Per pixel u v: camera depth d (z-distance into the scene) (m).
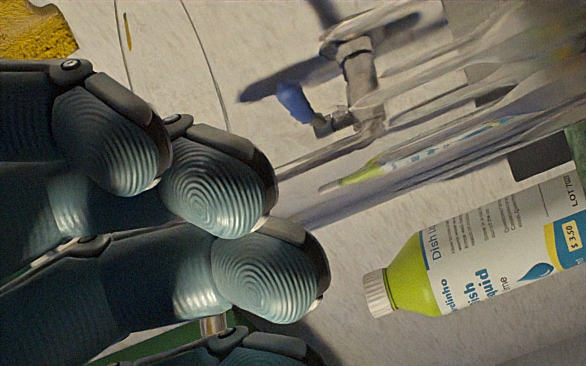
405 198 1.023
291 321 0.181
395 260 0.931
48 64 0.173
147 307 0.198
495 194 1.057
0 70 0.175
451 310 0.920
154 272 0.196
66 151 0.168
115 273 0.199
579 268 1.256
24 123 0.170
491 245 0.892
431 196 1.031
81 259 0.201
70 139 0.164
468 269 0.896
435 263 0.902
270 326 1.193
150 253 0.197
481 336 1.365
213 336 0.202
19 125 0.170
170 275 0.194
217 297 0.193
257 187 0.168
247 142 0.172
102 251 0.204
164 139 0.161
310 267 0.178
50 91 0.169
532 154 0.939
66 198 0.187
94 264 0.201
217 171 0.168
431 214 1.061
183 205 0.175
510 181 1.042
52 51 0.630
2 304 0.193
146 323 0.201
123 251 0.200
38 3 0.698
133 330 0.203
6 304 0.193
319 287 0.180
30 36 0.628
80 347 0.198
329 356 1.304
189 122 0.184
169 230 0.198
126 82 0.784
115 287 0.199
